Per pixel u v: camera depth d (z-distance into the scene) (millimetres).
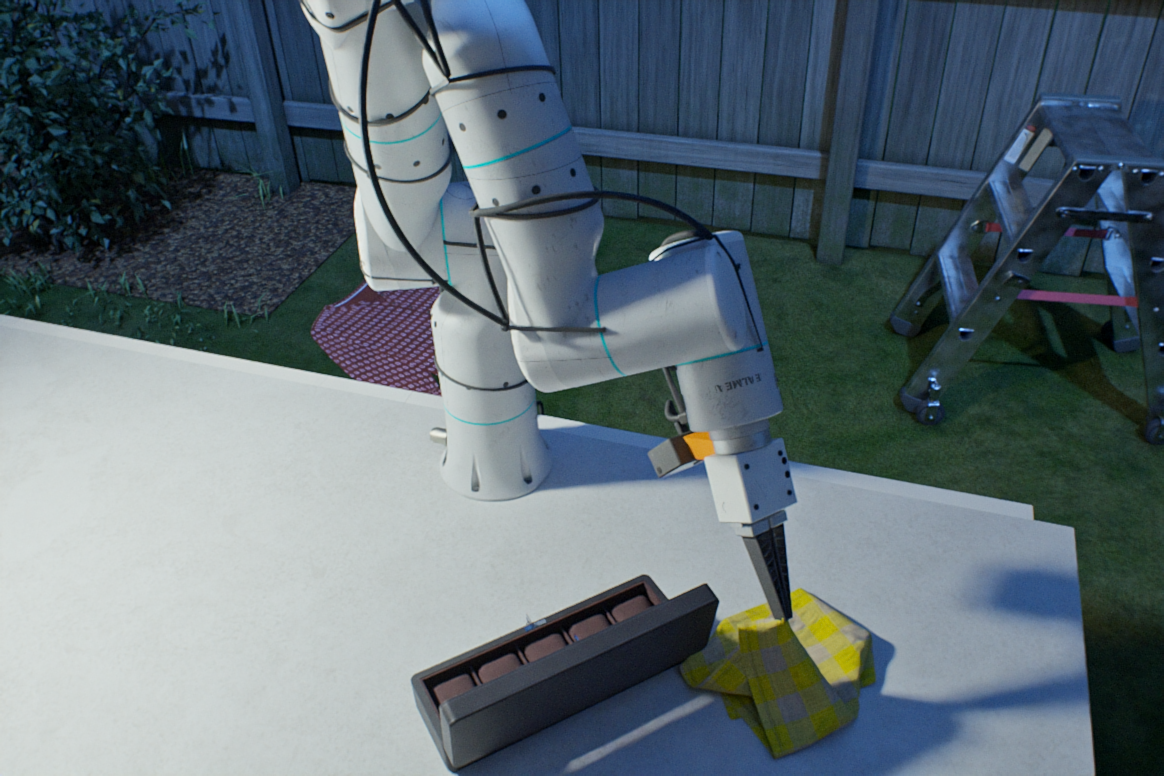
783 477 1009
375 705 1071
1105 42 2811
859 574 1200
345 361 2982
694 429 996
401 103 921
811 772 990
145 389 1555
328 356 3014
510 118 825
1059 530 1247
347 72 890
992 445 2586
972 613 1146
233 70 3807
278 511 1322
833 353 2943
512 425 1279
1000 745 1006
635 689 1078
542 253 871
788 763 1000
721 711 1052
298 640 1146
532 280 887
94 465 1409
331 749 1029
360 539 1275
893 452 2577
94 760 1024
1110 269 2727
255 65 3610
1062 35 2837
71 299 3342
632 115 3410
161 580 1227
